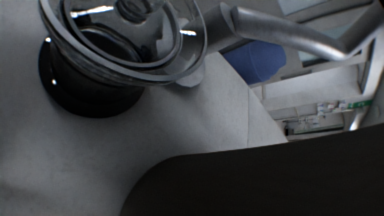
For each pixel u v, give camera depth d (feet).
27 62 0.270
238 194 0.217
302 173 0.179
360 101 6.029
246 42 5.339
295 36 0.404
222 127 0.829
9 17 0.215
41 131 0.294
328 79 8.406
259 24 0.393
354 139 0.171
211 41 0.460
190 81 0.623
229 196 0.224
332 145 0.194
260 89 12.381
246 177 0.242
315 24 3.448
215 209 0.217
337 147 0.181
